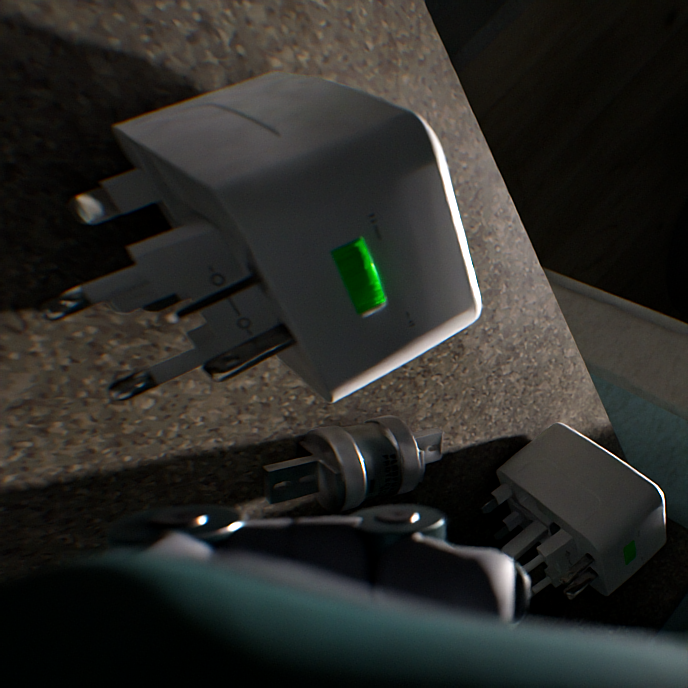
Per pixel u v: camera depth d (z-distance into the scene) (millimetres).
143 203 140
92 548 176
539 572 372
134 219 148
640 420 495
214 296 109
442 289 132
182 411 177
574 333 541
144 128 128
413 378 233
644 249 1789
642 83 1481
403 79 179
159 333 163
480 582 79
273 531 85
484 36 1138
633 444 486
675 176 1737
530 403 291
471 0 1087
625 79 1436
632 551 272
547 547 268
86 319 150
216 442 189
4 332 140
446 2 1060
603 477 274
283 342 121
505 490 292
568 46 1280
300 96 125
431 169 117
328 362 123
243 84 142
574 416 323
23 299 140
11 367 144
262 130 116
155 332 163
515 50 1196
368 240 115
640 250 1777
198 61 143
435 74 185
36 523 163
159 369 124
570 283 599
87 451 164
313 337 118
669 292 1972
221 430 188
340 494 198
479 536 311
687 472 460
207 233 113
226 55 147
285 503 217
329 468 196
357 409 221
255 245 103
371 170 110
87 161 137
